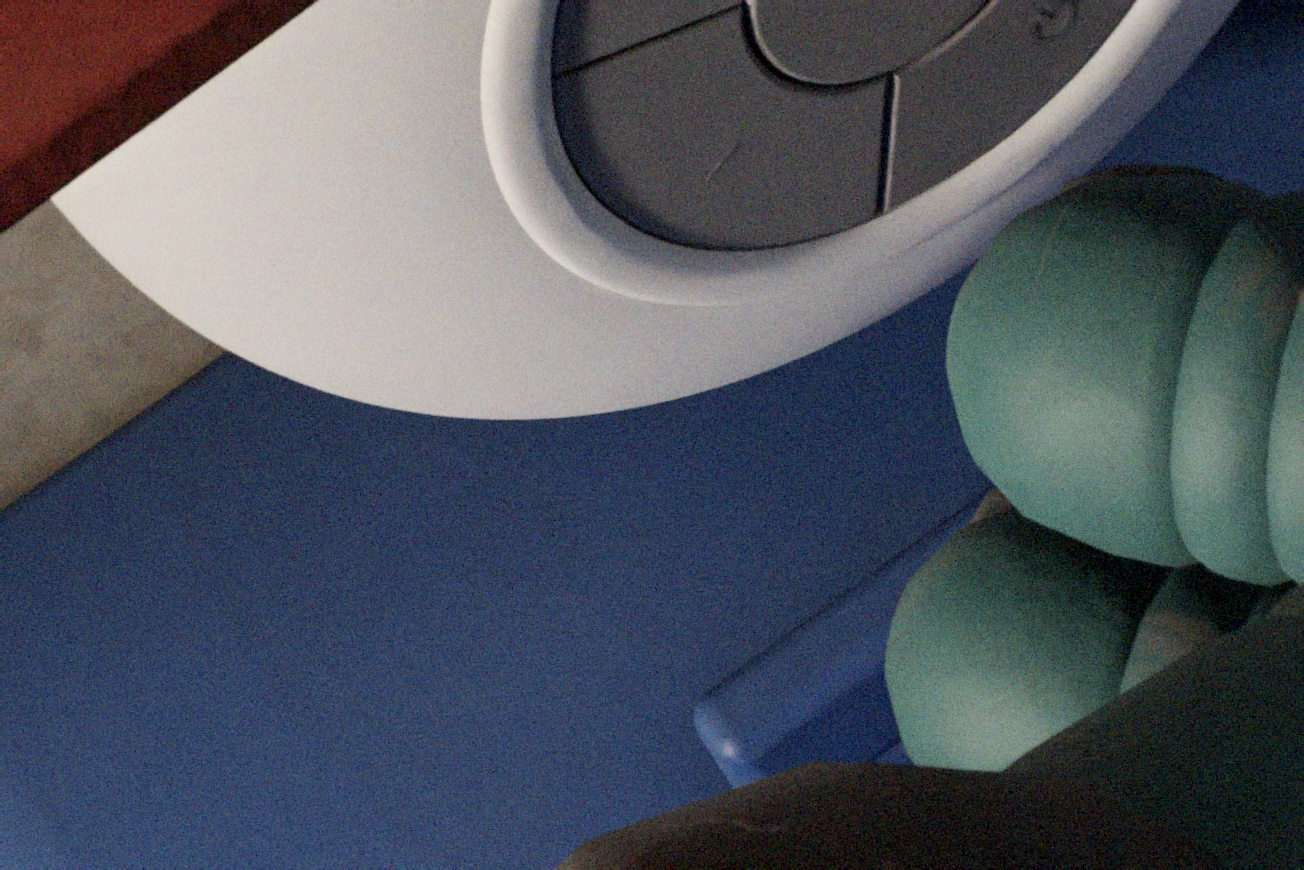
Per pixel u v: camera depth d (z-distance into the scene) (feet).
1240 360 0.355
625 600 0.748
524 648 0.749
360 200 0.558
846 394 0.758
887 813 0.177
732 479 0.755
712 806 0.188
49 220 0.762
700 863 0.175
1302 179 0.751
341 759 0.748
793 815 0.179
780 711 0.678
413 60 0.536
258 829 0.746
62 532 0.803
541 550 0.761
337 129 0.544
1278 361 0.355
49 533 0.804
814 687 0.679
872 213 0.625
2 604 0.798
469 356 0.604
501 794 0.732
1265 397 0.355
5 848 0.769
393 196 0.558
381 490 0.782
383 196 0.558
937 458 0.742
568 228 0.577
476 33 0.536
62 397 0.804
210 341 0.819
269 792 0.750
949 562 0.422
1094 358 0.362
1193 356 0.358
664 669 0.736
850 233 0.625
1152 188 0.372
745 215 0.604
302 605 0.772
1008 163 0.634
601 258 0.588
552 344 0.608
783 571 0.739
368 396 0.624
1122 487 0.366
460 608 0.759
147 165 0.555
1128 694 0.202
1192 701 0.191
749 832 0.178
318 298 0.580
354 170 0.552
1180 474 0.362
